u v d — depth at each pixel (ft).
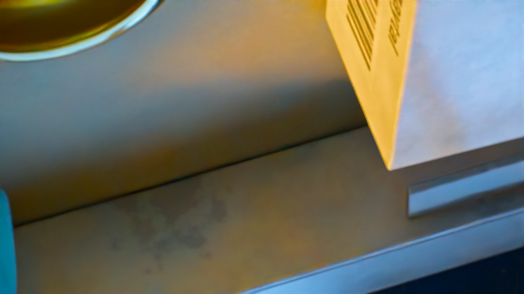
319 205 1.399
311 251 1.368
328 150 1.437
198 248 1.380
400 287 1.617
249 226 1.390
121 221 1.406
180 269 1.368
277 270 1.359
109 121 1.307
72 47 1.021
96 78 1.239
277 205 1.402
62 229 1.405
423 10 0.963
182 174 1.437
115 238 1.394
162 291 1.355
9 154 1.304
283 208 1.400
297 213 1.395
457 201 1.376
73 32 1.064
